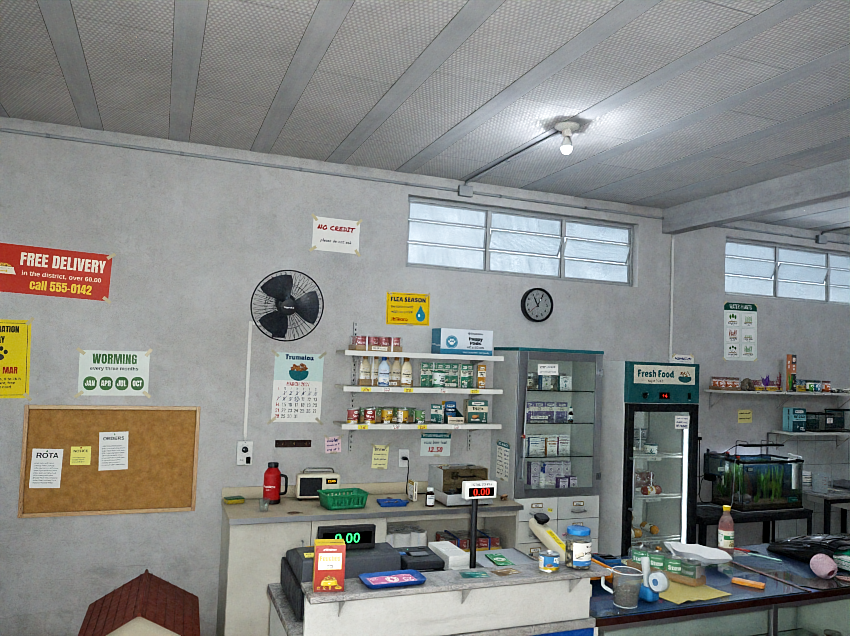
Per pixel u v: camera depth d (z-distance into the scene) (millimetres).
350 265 4320
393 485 4345
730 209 4584
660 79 2852
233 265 4061
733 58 2637
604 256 5114
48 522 3669
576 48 2601
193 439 3936
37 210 3697
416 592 1973
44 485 3655
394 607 2052
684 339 5258
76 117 3624
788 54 2584
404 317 4437
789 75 2762
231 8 2401
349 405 4289
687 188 4583
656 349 5159
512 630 2179
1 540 3588
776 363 5594
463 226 4675
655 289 5173
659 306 5182
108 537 3772
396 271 4429
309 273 4224
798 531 5615
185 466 3916
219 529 3985
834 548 2981
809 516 5091
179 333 3940
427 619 2089
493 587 2172
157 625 3247
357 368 4315
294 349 4176
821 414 5512
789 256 5776
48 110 3530
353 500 4026
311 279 3902
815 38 2451
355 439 4296
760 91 2933
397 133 3691
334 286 4278
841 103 3027
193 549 3930
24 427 3623
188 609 3624
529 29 2472
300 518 3658
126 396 3828
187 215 3976
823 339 5796
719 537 3167
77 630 3703
